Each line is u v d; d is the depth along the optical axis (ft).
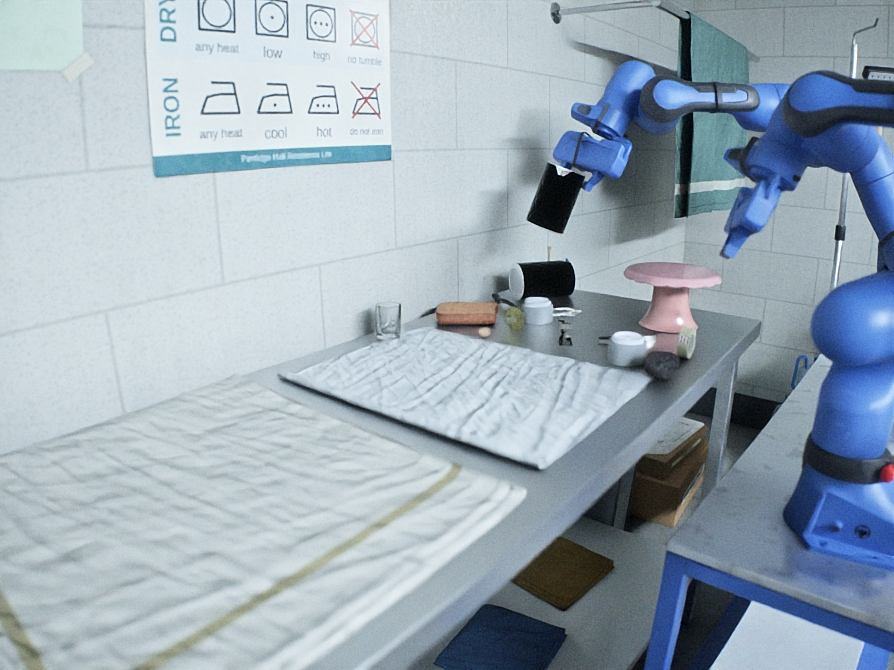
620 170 4.194
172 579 1.667
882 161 3.938
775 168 2.879
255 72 3.125
